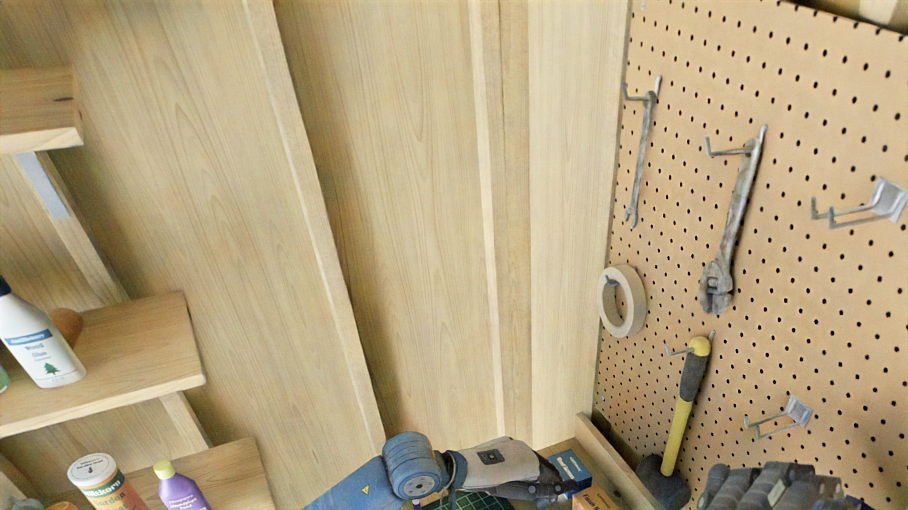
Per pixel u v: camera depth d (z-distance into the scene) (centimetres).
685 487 101.9
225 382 139.3
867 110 54.8
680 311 89.7
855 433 68.6
